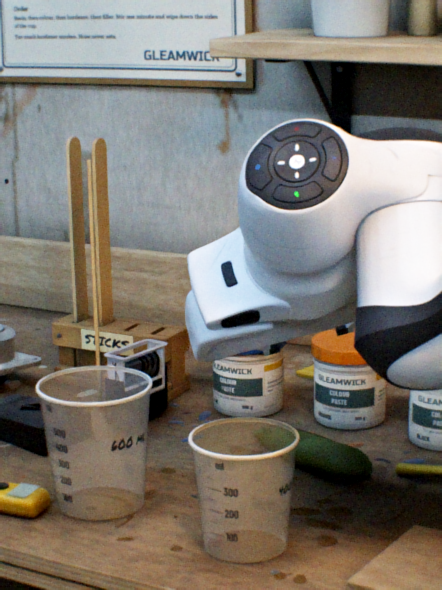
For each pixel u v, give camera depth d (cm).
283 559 106.0
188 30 164.7
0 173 185.8
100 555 107.3
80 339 147.7
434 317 81.7
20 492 115.1
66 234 182.7
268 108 162.8
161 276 170.8
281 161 85.8
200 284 99.4
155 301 172.2
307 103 160.1
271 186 85.3
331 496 118.2
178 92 168.5
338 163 84.7
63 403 110.2
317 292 95.1
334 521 113.0
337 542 108.8
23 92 180.4
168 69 167.5
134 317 174.5
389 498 117.4
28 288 182.1
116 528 112.5
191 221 172.3
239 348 108.3
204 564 105.4
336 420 134.4
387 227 87.3
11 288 183.6
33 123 180.8
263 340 108.1
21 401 136.4
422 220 86.4
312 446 121.8
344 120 157.4
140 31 168.1
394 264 85.9
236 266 98.7
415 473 120.6
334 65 156.3
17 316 179.0
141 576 103.5
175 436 133.9
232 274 98.5
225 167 167.9
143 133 172.5
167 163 171.9
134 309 174.2
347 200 85.6
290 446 103.6
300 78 159.7
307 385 148.6
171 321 171.8
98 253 145.3
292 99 160.9
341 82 156.4
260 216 86.5
